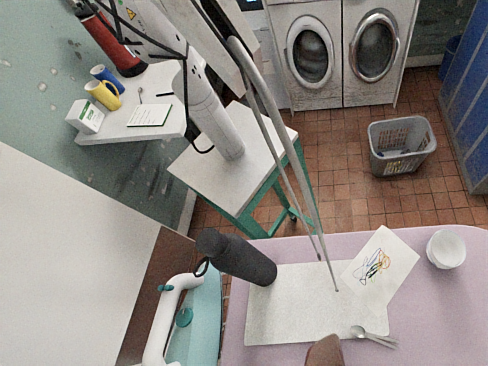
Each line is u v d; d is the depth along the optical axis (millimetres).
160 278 1210
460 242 462
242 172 598
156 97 989
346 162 1738
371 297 473
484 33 1321
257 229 670
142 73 1064
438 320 453
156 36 348
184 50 389
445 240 497
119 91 995
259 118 124
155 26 339
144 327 1106
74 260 827
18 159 691
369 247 520
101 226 923
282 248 529
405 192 1607
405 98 1995
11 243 671
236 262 327
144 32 340
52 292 763
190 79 413
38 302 727
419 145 1633
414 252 510
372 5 1330
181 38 384
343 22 1397
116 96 966
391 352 434
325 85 1765
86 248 867
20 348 684
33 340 713
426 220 1512
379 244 522
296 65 1594
